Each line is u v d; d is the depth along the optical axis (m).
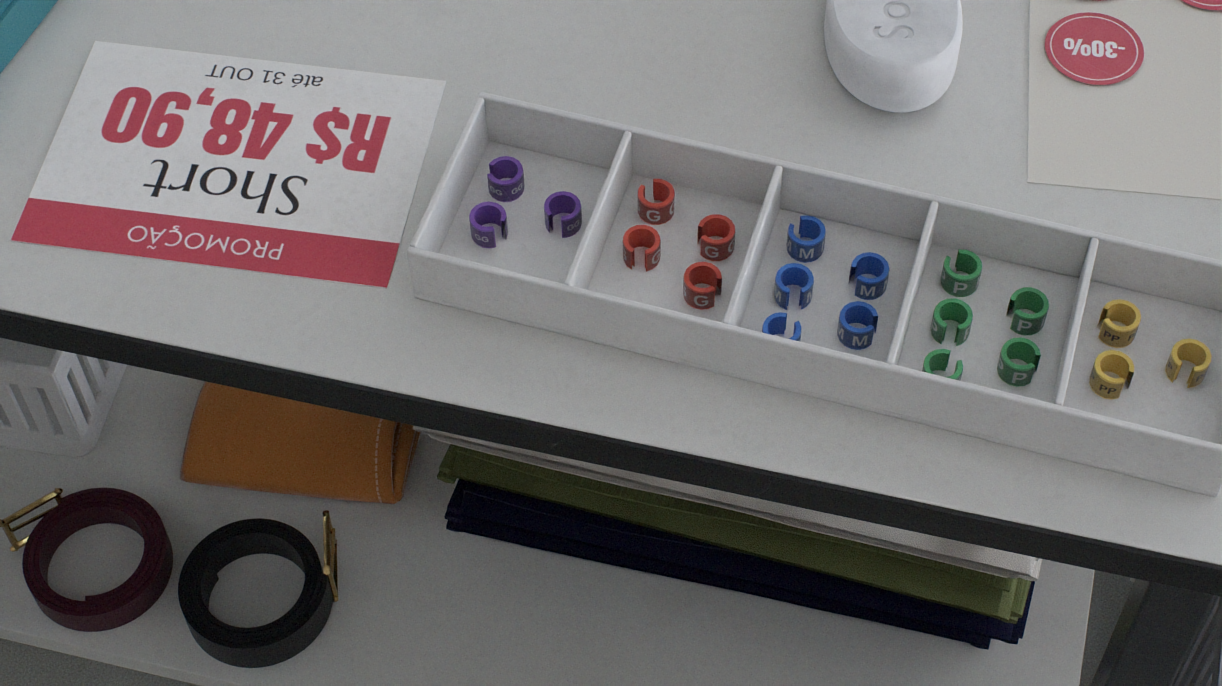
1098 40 0.813
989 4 0.829
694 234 0.758
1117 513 0.689
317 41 0.822
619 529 1.124
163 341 0.737
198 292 0.749
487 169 0.778
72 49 0.821
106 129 0.795
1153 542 0.683
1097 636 1.367
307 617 1.128
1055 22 0.821
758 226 0.727
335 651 1.148
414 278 0.735
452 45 0.819
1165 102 0.796
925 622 1.099
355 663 1.143
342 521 1.197
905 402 0.703
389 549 1.186
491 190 0.766
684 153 0.755
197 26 0.828
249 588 1.172
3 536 1.194
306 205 0.771
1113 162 0.778
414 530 1.193
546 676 1.137
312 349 0.734
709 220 0.749
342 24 0.827
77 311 0.745
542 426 0.714
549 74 0.810
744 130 0.791
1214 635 1.108
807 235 0.755
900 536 1.057
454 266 0.721
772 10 0.828
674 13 0.828
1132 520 0.688
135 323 0.741
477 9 0.831
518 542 1.166
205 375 0.744
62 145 0.791
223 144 0.790
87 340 0.745
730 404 0.717
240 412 1.211
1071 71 0.804
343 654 1.147
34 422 1.237
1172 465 0.685
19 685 1.357
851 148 0.785
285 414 1.209
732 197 0.768
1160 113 0.792
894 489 0.696
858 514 0.706
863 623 1.153
